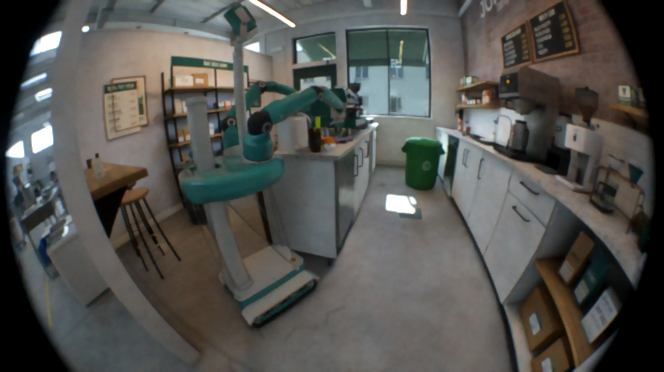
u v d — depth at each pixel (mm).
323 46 4319
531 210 709
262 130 721
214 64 2257
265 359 724
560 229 513
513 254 809
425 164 2631
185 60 1782
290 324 964
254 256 1344
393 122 3730
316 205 1289
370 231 1889
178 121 2168
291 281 1130
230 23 673
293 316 1022
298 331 920
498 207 1105
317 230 1362
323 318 1012
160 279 1124
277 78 4136
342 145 1417
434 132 3525
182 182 651
